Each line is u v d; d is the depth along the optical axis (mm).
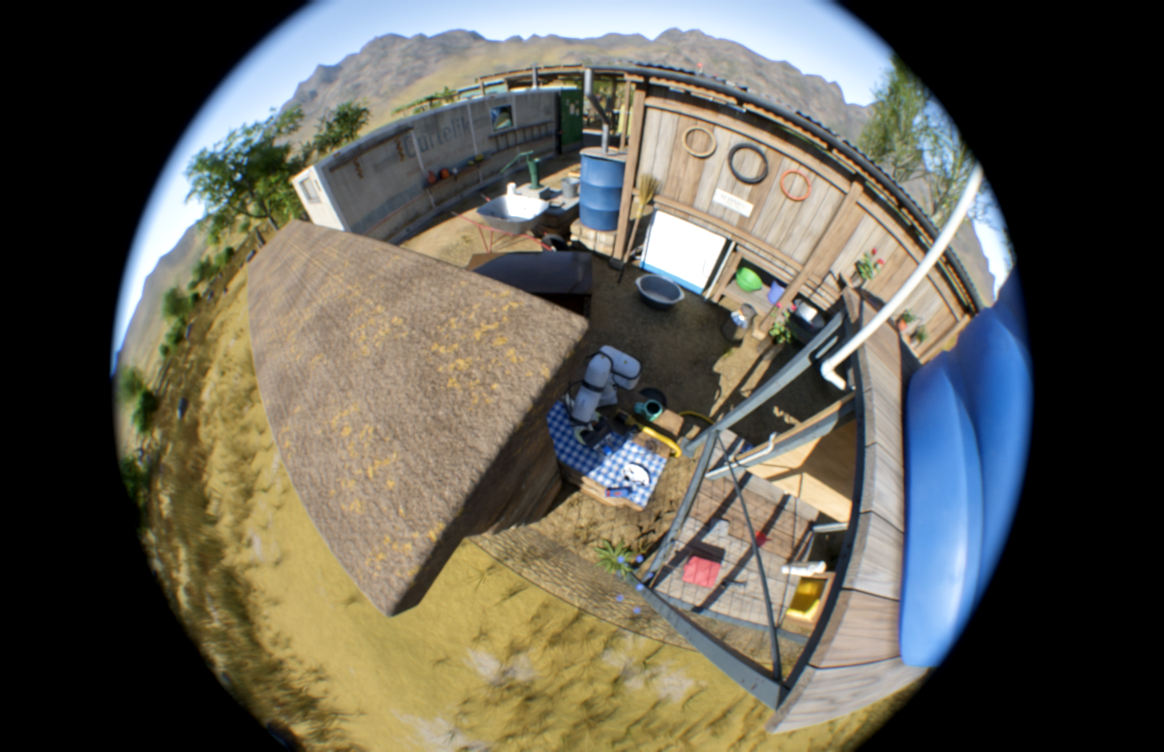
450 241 3267
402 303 349
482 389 282
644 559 1566
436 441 253
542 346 309
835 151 709
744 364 2324
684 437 1989
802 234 1442
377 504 216
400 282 374
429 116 2337
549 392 306
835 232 1177
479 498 257
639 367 939
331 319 343
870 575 167
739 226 1784
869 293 1278
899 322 1087
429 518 216
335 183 1892
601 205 2394
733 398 2150
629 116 4485
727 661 316
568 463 1228
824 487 812
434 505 222
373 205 2647
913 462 211
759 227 1671
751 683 207
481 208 2612
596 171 2074
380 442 249
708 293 2570
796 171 1076
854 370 449
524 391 282
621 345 2391
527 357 302
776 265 1893
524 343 311
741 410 1218
